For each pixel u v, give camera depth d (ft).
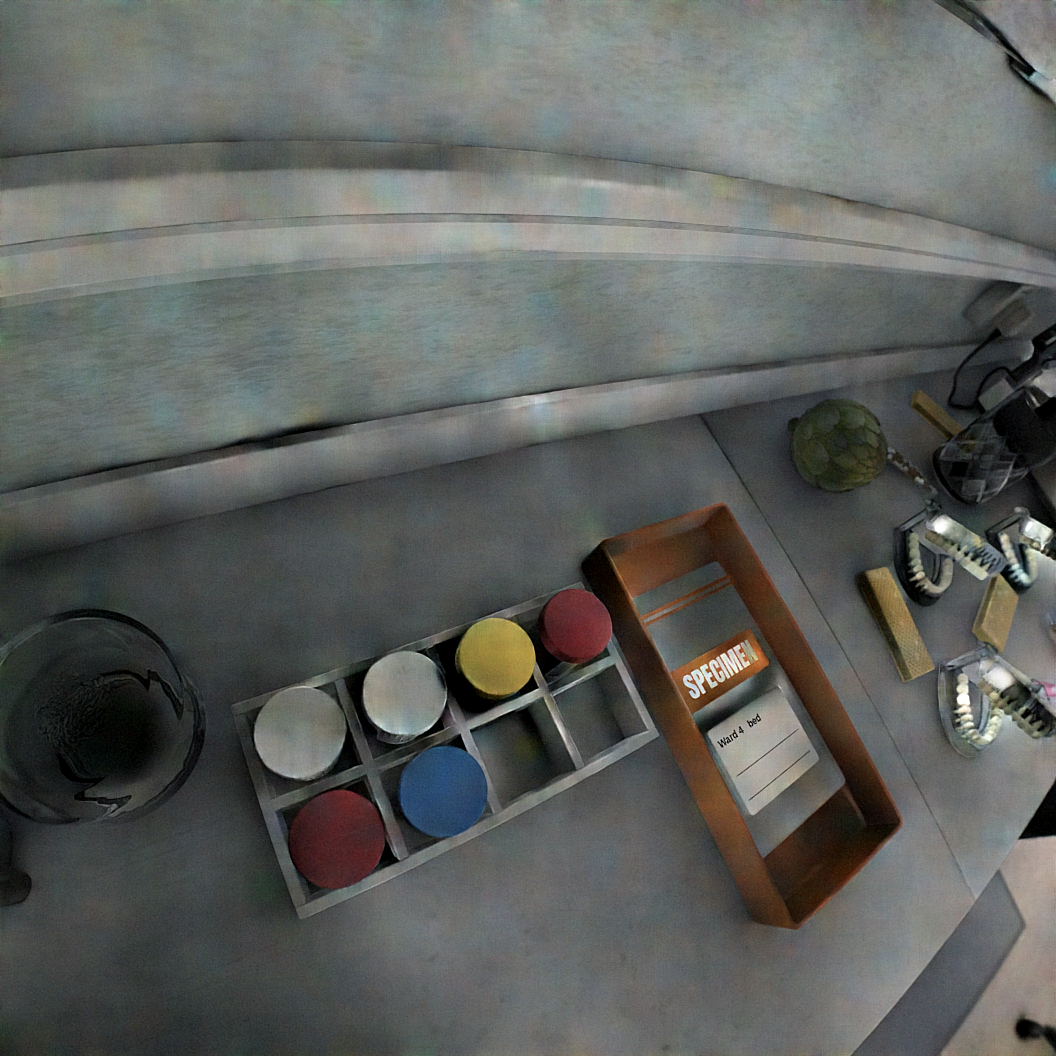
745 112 0.850
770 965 1.033
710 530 1.536
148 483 0.967
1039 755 1.587
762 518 1.679
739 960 1.023
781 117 0.887
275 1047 0.734
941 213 1.386
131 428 0.885
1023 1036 3.797
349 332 0.938
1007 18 0.495
